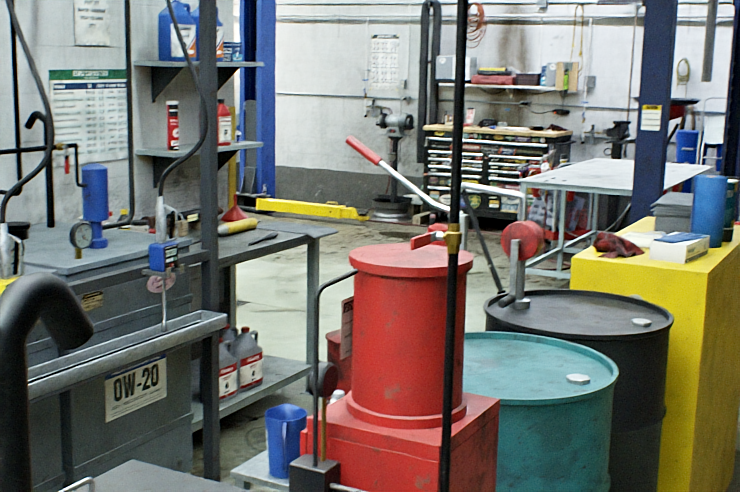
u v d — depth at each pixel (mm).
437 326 1882
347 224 10832
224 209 5566
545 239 9873
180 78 5115
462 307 1926
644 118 6224
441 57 10912
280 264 8725
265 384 5062
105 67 4640
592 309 3238
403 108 11479
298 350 6225
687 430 3431
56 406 3488
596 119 10451
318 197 12205
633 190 6327
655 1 6084
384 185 11751
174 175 5157
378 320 1888
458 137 1657
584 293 3419
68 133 4472
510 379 2519
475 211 10574
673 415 3446
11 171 4223
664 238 3517
